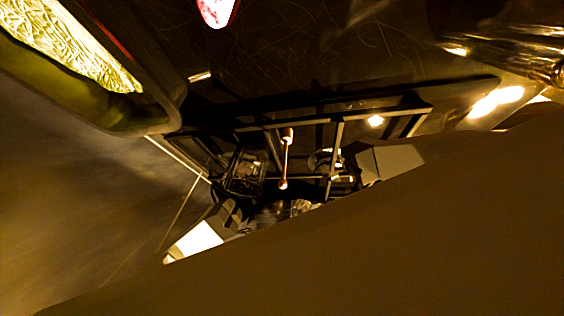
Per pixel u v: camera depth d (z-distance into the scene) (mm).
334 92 166
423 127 186
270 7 110
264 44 132
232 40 131
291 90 169
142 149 234
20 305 124
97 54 132
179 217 296
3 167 120
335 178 331
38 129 138
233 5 109
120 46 92
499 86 141
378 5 104
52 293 141
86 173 170
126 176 211
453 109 161
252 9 112
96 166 179
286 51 135
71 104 144
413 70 138
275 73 153
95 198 177
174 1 111
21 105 130
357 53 131
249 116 198
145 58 119
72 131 161
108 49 93
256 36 127
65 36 118
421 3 100
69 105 143
